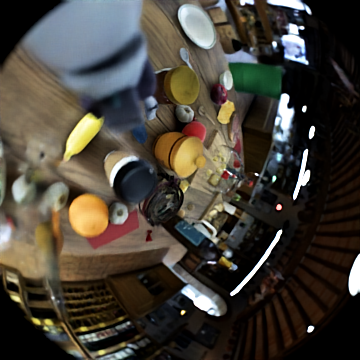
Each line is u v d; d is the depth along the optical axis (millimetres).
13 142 52
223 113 408
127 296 1132
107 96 51
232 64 1333
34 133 83
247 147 2554
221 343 634
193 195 523
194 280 3111
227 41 873
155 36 135
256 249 3151
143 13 80
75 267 862
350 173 798
